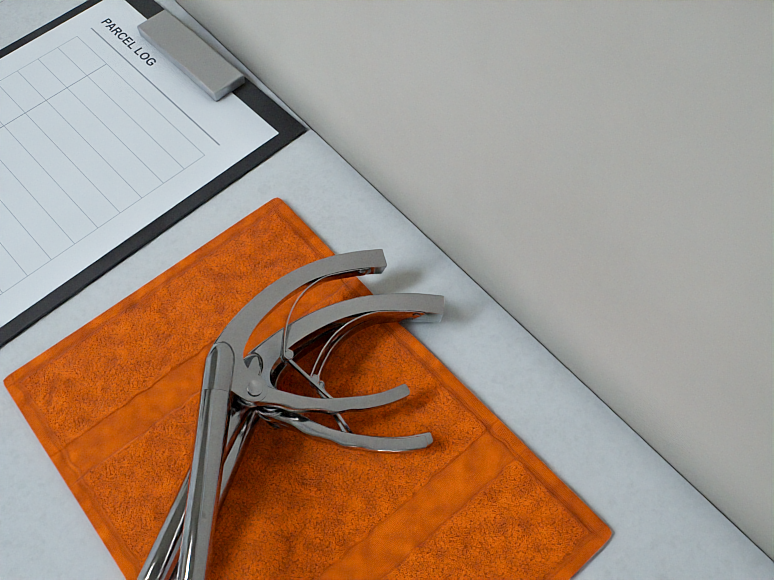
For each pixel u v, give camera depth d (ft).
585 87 0.965
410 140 1.434
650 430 1.367
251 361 1.348
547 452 1.395
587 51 0.924
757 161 0.819
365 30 1.321
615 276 1.164
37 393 1.459
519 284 1.432
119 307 1.549
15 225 1.658
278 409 1.328
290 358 1.332
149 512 1.342
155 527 1.329
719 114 0.822
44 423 1.429
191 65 1.845
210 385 1.256
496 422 1.411
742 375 1.061
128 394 1.454
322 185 1.709
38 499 1.372
